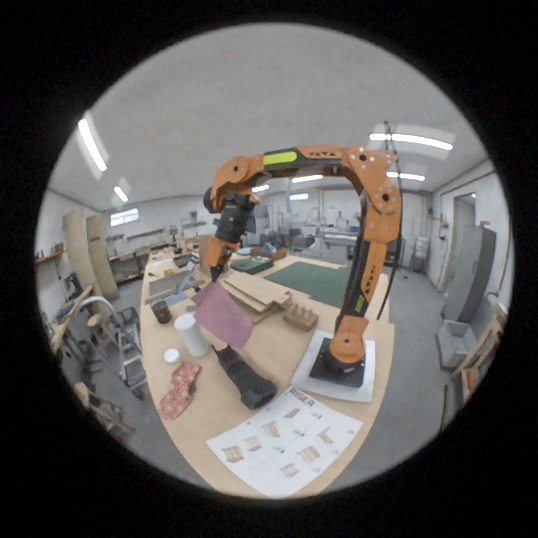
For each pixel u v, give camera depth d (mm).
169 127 666
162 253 2068
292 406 187
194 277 878
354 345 214
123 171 927
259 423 146
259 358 332
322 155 149
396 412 279
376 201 140
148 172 1405
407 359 714
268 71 290
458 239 1424
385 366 225
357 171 138
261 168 195
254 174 207
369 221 157
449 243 1213
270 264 1291
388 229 147
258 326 467
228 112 749
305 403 191
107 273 1543
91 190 635
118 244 2443
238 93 509
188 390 198
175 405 140
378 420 302
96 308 861
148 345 296
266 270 1219
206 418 136
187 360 292
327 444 77
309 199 4775
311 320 438
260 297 553
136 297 1978
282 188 4785
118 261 2504
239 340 334
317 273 1091
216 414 154
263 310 500
